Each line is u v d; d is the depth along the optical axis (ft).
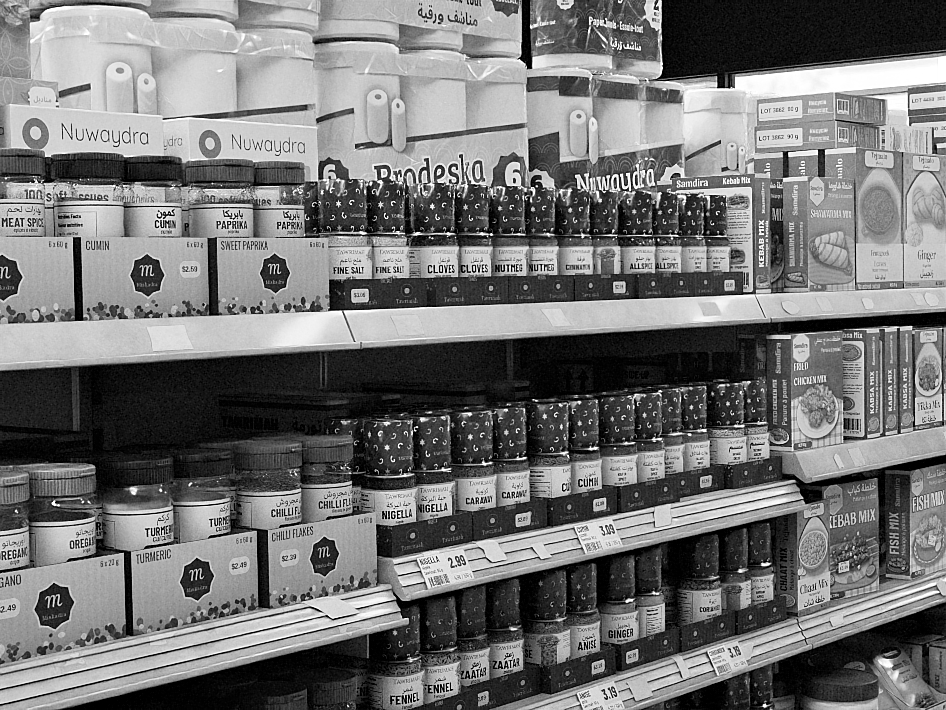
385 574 4.812
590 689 5.488
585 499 5.499
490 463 5.189
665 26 32.714
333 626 4.570
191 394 5.947
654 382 7.017
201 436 5.985
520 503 5.262
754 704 6.415
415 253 5.267
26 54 5.593
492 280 5.400
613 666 5.646
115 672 4.037
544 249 5.643
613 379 7.141
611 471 5.681
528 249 5.576
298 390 5.966
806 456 6.508
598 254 5.902
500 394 6.159
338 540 4.655
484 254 5.394
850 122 7.382
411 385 6.187
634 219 6.038
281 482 4.631
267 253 4.658
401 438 4.887
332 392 5.833
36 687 3.876
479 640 5.218
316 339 4.735
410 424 4.915
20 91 5.443
